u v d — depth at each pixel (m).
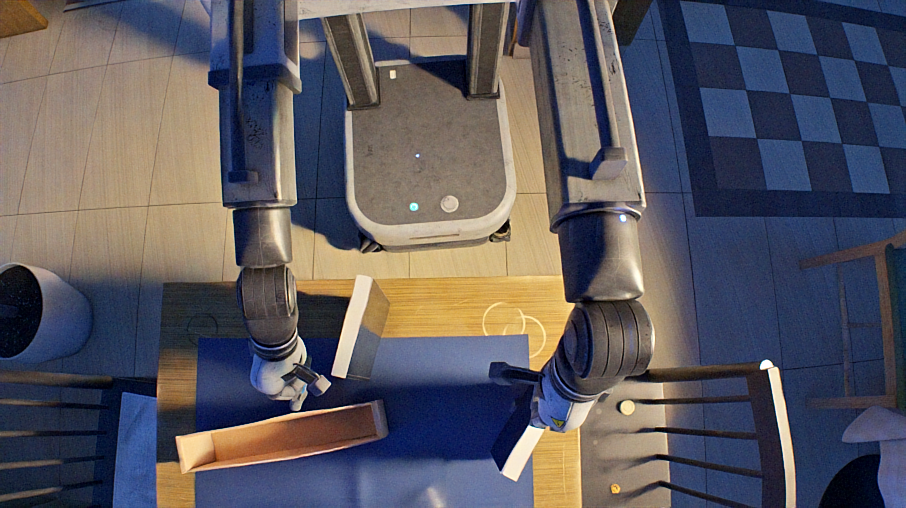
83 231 1.744
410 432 0.897
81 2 1.969
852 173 1.796
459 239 1.563
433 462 0.887
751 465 1.575
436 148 1.521
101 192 1.776
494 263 1.720
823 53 1.914
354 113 1.546
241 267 1.716
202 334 0.933
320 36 1.907
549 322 0.939
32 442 1.579
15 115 1.856
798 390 1.625
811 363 1.644
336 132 1.819
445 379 0.917
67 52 1.917
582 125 0.438
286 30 0.569
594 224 0.420
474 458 0.888
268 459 0.785
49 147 1.821
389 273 1.712
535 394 0.633
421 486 0.877
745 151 1.809
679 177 1.785
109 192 1.776
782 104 1.855
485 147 1.522
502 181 1.500
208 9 0.695
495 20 1.204
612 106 0.404
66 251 1.729
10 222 1.754
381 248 1.675
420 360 0.924
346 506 0.869
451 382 0.916
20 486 1.543
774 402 0.772
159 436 0.892
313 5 0.720
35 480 1.550
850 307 1.684
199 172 1.789
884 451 1.050
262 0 0.546
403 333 0.935
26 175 1.797
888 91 1.883
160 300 1.692
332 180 1.782
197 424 0.897
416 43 1.895
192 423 0.899
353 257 1.723
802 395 1.621
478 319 0.940
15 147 1.824
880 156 1.814
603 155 0.391
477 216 1.478
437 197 1.490
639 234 1.740
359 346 0.760
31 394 1.616
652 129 1.824
